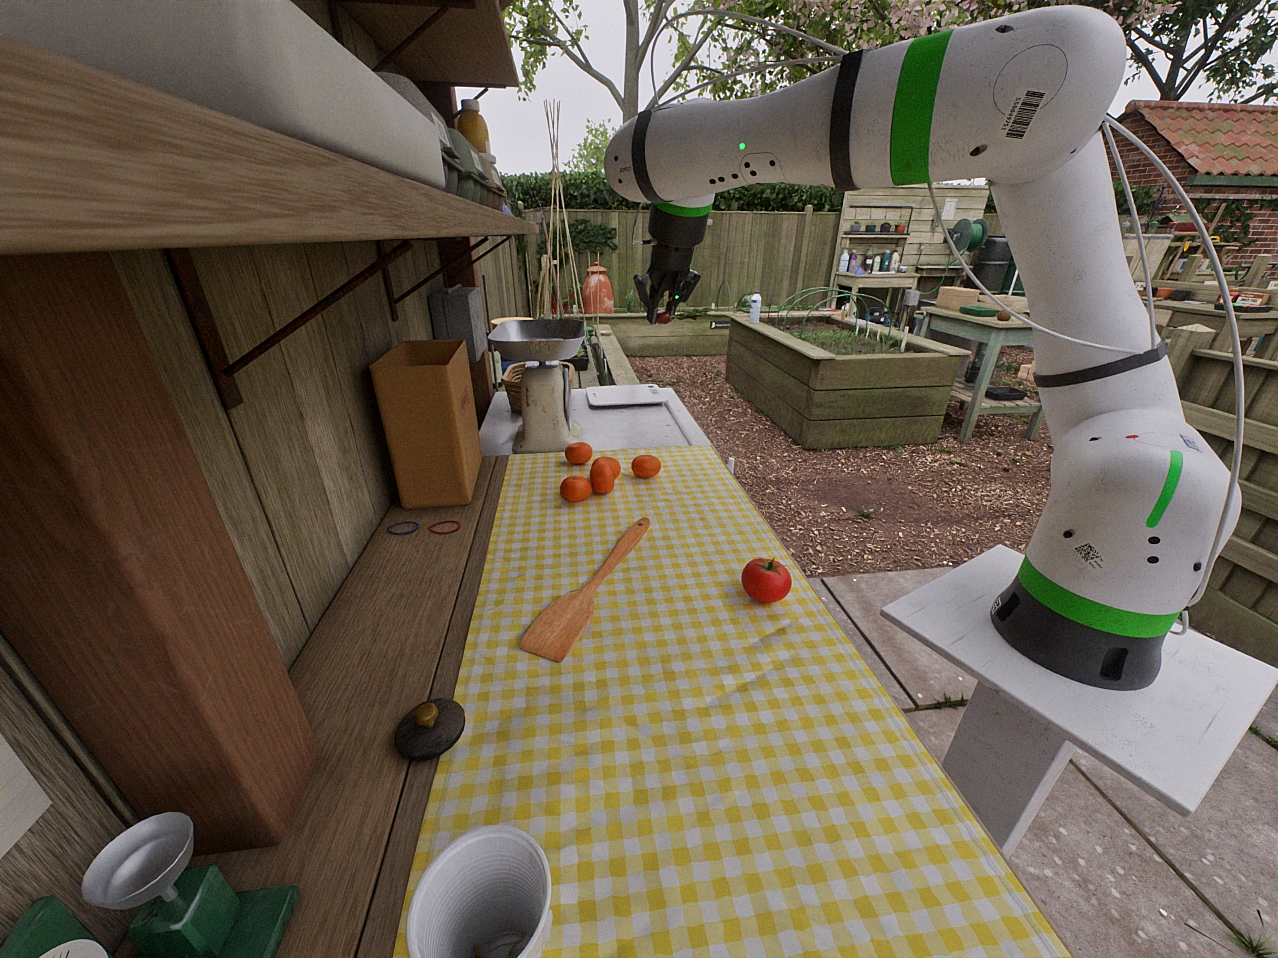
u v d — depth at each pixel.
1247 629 1.688
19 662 0.270
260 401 0.493
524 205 5.919
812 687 0.491
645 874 0.348
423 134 0.224
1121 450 0.486
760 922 0.323
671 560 0.680
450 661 0.521
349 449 0.685
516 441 1.100
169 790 0.326
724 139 0.582
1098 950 0.995
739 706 0.471
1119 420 0.554
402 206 0.172
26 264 0.214
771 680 0.498
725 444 3.396
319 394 0.612
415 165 0.208
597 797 0.394
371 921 0.325
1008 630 0.587
